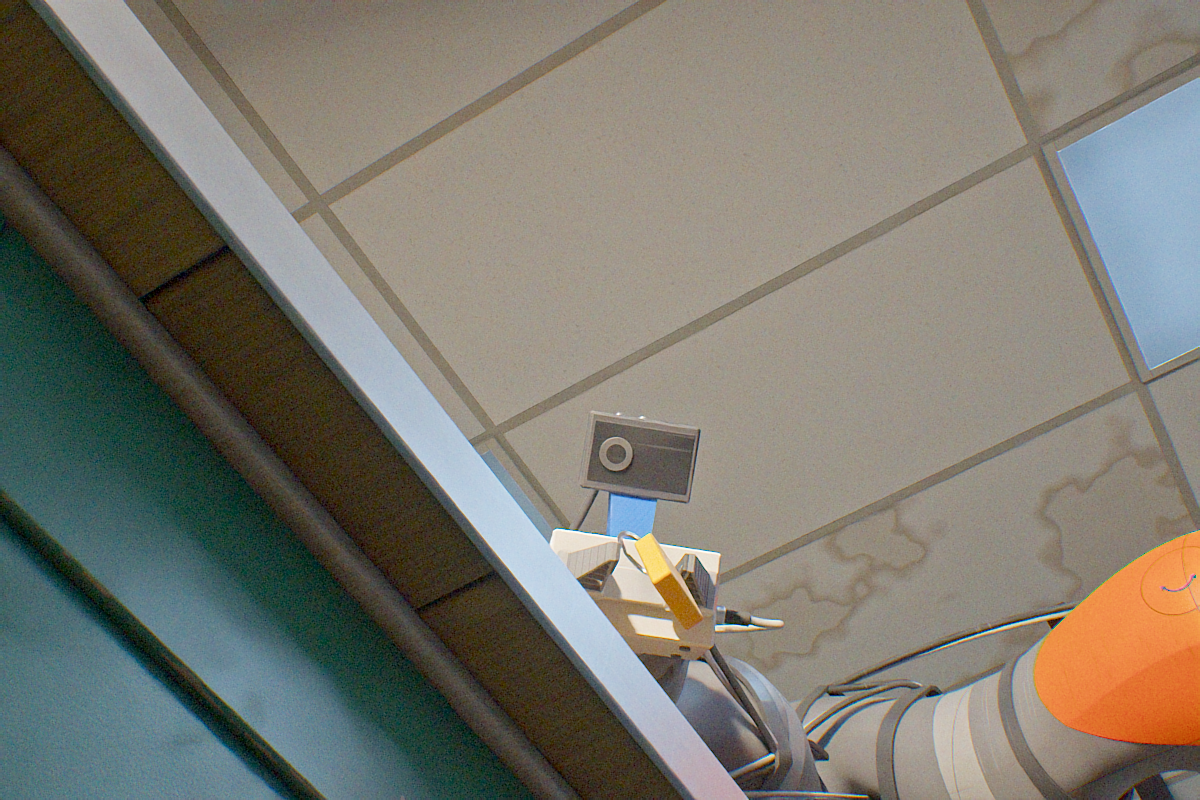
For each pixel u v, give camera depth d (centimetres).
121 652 26.8
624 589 63.9
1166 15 216.9
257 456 34.0
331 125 223.5
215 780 27.5
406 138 225.1
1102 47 219.6
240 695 29.1
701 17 215.3
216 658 29.0
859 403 256.1
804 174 230.4
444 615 38.4
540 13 214.3
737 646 289.2
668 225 234.9
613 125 224.7
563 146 226.5
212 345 33.4
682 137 226.2
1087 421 259.6
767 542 273.9
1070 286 243.5
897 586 281.1
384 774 33.1
